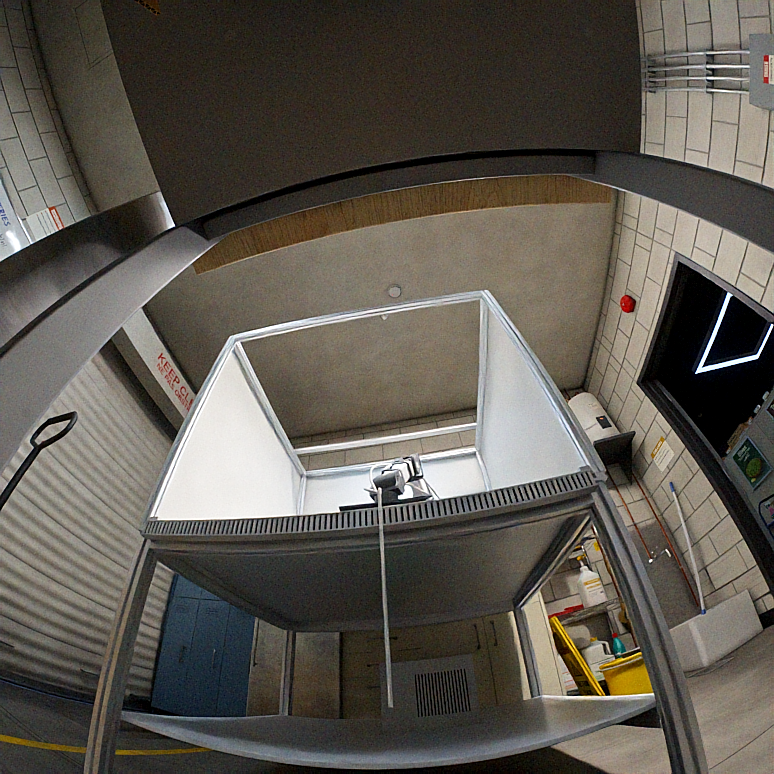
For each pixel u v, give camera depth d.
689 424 1.902
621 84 0.197
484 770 0.710
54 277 0.220
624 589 0.482
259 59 0.195
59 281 0.227
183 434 0.993
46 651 0.944
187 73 0.192
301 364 3.060
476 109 0.235
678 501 1.923
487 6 0.165
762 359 3.989
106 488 1.804
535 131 0.245
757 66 0.434
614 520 0.571
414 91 0.225
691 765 0.186
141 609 0.600
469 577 0.999
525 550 0.874
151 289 0.245
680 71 0.914
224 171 0.262
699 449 1.733
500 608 1.327
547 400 0.877
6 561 0.934
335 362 3.064
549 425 0.949
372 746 0.495
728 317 4.159
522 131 0.246
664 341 2.030
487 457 1.884
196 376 3.080
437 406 3.497
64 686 0.935
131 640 0.532
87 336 0.174
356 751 0.449
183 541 0.713
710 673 0.796
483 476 1.923
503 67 0.205
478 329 2.885
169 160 0.245
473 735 0.507
